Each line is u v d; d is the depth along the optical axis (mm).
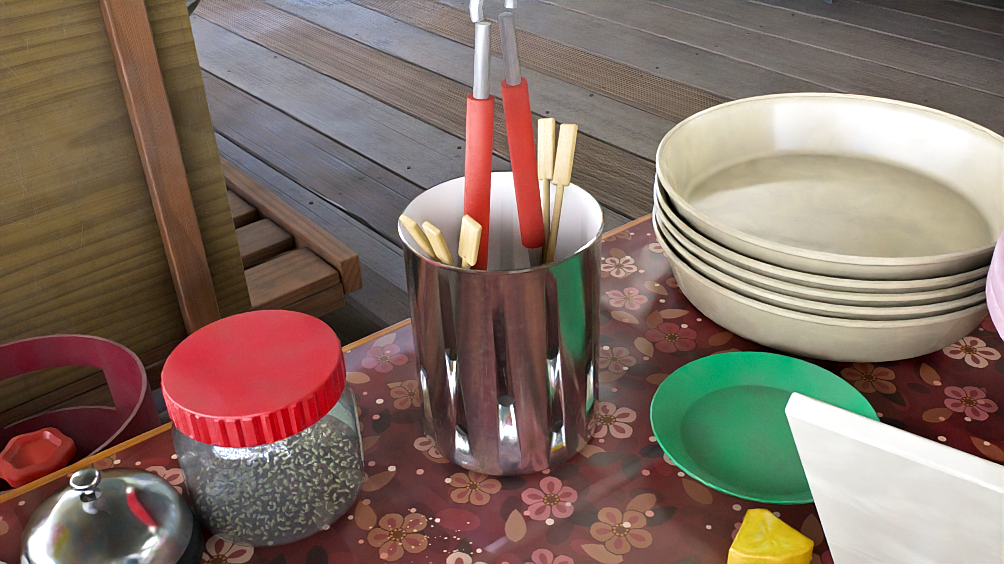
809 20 2527
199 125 940
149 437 573
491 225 562
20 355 782
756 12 2600
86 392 981
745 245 577
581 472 534
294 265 1138
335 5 2807
